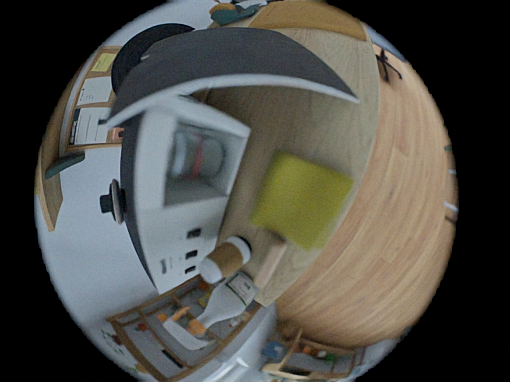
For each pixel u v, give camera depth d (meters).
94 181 0.254
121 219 0.183
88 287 0.203
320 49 0.107
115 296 0.400
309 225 0.177
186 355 0.444
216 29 0.098
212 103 0.272
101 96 0.129
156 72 0.068
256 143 0.228
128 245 0.478
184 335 0.117
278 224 0.202
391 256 0.577
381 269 0.631
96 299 0.234
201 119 0.132
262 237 0.249
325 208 0.161
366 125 0.120
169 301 0.937
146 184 0.115
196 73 0.071
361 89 0.102
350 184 0.136
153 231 0.145
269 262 0.192
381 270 0.629
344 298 0.840
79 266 0.181
